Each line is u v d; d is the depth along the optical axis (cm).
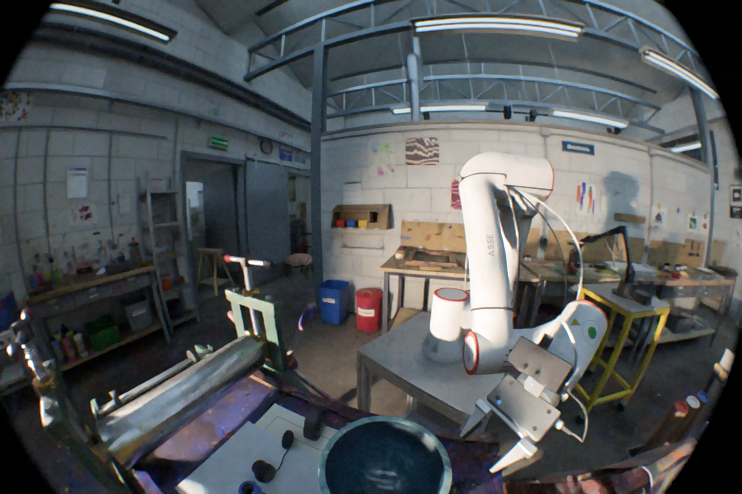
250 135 320.9
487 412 21.0
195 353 58.5
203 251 322.6
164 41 100.6
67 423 7.4
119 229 154.9
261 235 363.0
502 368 28.9
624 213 132.9
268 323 49.5
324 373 160.5
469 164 44.4
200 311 248.6
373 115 613.7
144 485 14.0
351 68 375.7
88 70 80.2
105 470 9.3
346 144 235.3
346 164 239.5
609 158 131.4
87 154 110.1
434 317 64.4
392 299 246.8
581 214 155.6
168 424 23.5
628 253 77.0
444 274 148.8
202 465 23.1
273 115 362.7
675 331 79.7
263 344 51.8
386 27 191.7
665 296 82.2
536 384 18.0
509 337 30.2
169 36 98.9
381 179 228.4
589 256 156.8
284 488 22.8
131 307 142.0
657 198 108.8
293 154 437.4
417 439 26.0
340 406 41.8
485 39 251.9
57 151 79.5
